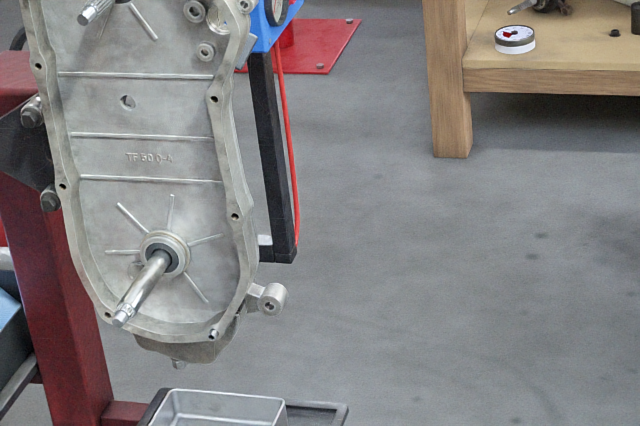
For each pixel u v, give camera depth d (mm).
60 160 1183
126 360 2444
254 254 1195
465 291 2517
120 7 1116
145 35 1122
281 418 1358
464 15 2841
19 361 1424
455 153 2939
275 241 1584
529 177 2844
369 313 2489
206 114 1144
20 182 1301
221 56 1113
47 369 1411
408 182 2879
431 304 2493
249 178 2965
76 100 1172
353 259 2648
